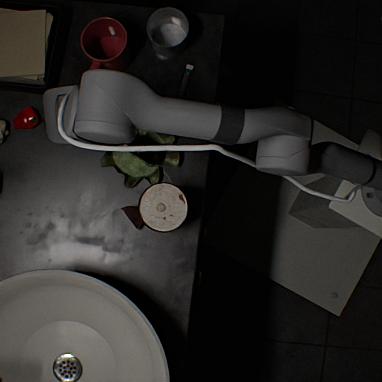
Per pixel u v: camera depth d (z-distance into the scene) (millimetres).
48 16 1038
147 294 1058
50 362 1033
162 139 1073
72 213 1067
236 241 1808
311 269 1803
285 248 1807
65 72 1083
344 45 1859
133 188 1069
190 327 1806
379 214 1045
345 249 1806
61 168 1072
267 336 1804
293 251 1806
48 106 848
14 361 1027
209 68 1083
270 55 1857
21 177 1072
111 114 591
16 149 1075
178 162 1073
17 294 986
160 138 1074
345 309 1808
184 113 616
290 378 1796
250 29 1862
